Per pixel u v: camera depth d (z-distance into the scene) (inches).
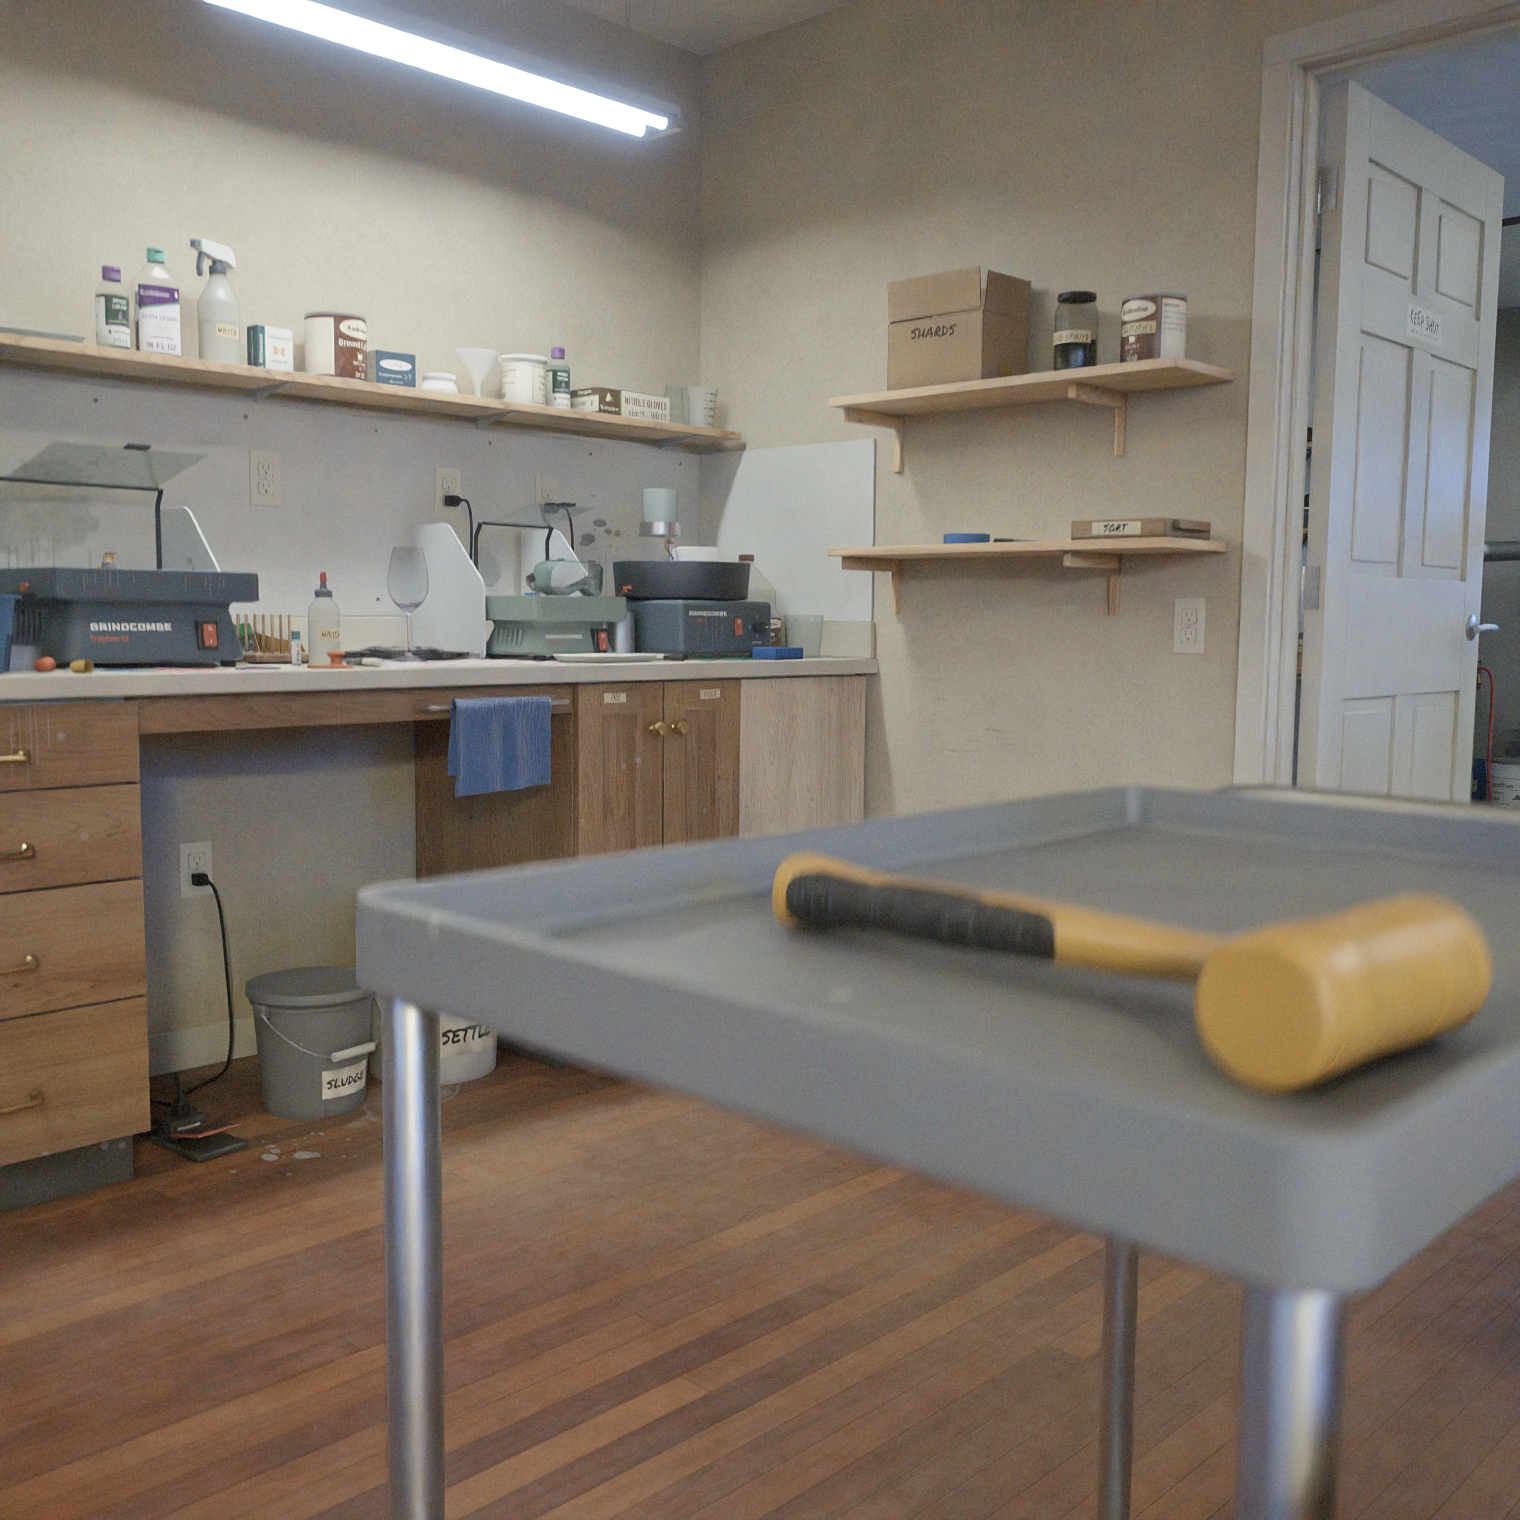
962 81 135.95
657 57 153.93
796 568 153.12
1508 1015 23.16
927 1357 77.80
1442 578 139.97
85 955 94.50
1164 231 123.25
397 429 135.13
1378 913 20.80
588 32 147.44
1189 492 123.17
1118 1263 44.10
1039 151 130.89
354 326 124.59
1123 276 126.07
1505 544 302.28
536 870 28.49
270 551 127.25
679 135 156.83
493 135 140.47
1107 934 23.12
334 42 112.28
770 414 154.75
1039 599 133.75
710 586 137.04
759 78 152.90
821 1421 71.50
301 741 130.97
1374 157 121.63
